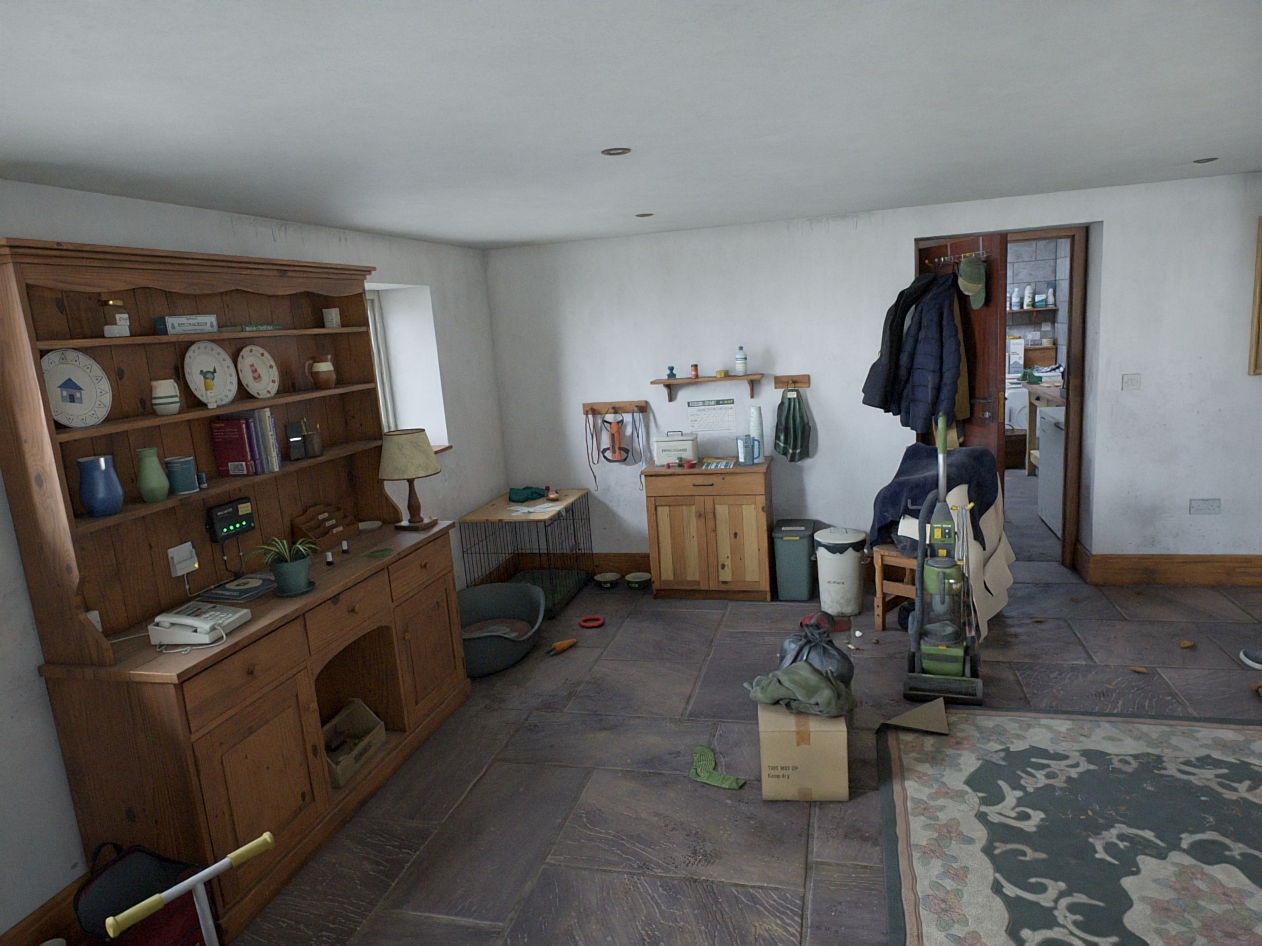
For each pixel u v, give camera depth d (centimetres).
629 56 160.5
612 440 517.2
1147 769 286.6
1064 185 411.1
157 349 270.7
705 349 501.3
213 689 233.4
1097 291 448.4
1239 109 255.0
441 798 303.1
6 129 178.8
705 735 334.6
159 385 257.4
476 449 506.9
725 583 484.7
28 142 190.6
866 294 471.7
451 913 242.6
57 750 237.7
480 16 134.5
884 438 485.6
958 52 173.8
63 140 191.1
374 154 229.2
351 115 187.9
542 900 245.3
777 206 410.5
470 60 155.9
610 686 386.1
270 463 297.2
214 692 233.7
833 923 227.7
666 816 281.9
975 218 449.6
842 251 470.1
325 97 172.6
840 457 494.3
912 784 288.0
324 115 186.2
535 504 500.3
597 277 508.9
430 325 458.9
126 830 236.2
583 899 244.4
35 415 214.4
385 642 327.0
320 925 241.6
